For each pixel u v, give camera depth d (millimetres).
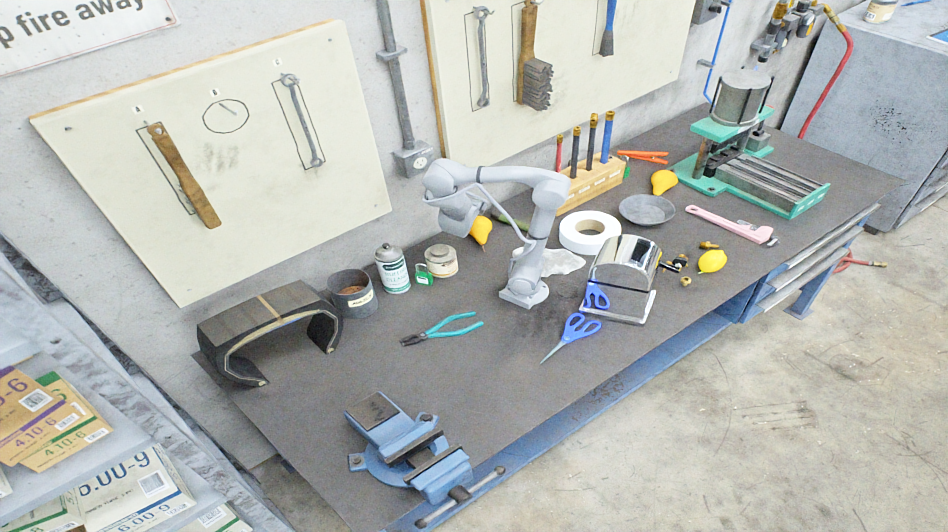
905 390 2483
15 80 1086
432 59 1558
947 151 2602
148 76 1209
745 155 2116
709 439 2374
